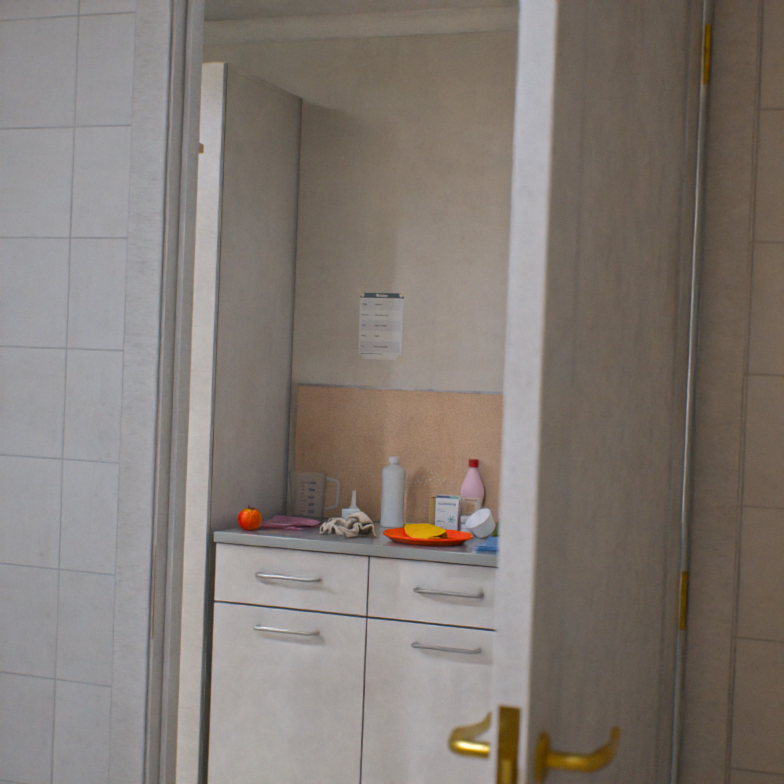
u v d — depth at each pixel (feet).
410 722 12.641
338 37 14.787
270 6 14.387
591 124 4.752
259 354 14.238
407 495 14.517
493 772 4.289
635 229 5.579
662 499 6.491
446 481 14.372
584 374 4.815
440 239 14.435
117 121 8.213
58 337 8.355
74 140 8.317
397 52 14.589
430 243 14.472
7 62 8.473
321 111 14.884
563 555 4.685
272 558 13.103
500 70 14.211
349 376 14.784
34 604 8.418
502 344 14.212
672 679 6.985
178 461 8.248
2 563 8.500
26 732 8.441
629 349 5.568
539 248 4.235
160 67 8.061
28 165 8.424
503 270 14.206
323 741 12.932
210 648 13.498
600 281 4.996
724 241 6.978
